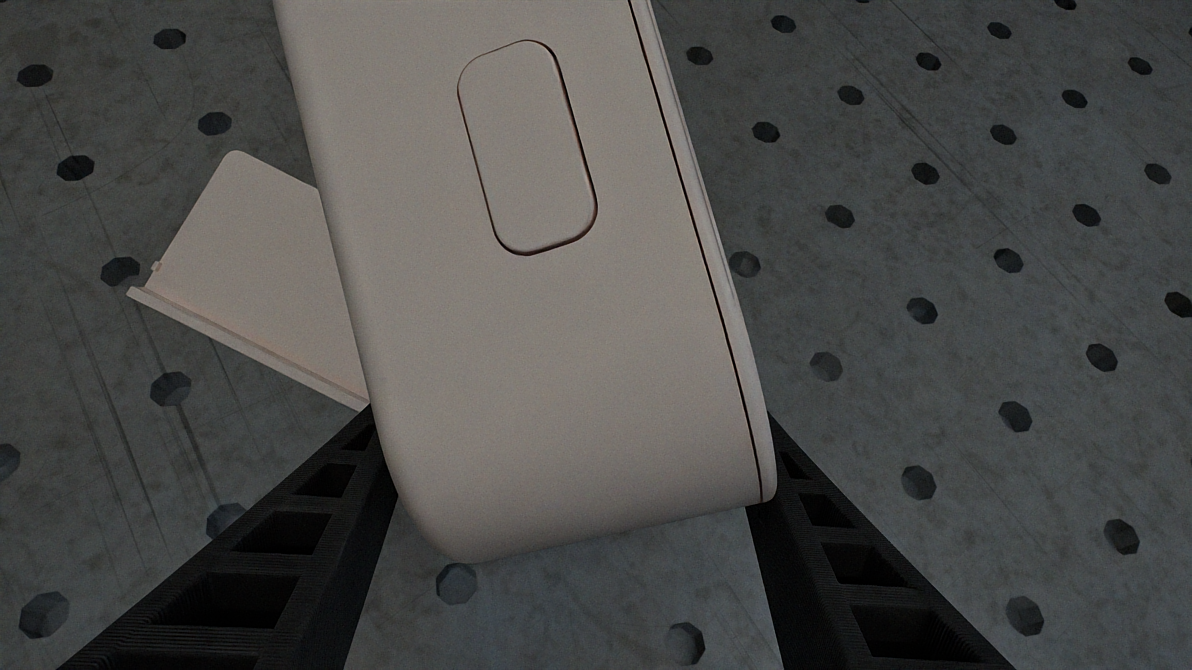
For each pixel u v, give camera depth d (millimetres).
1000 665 72
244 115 311
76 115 301
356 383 164
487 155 83
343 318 165
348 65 87
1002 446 282
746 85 353
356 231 86
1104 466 283
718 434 81
